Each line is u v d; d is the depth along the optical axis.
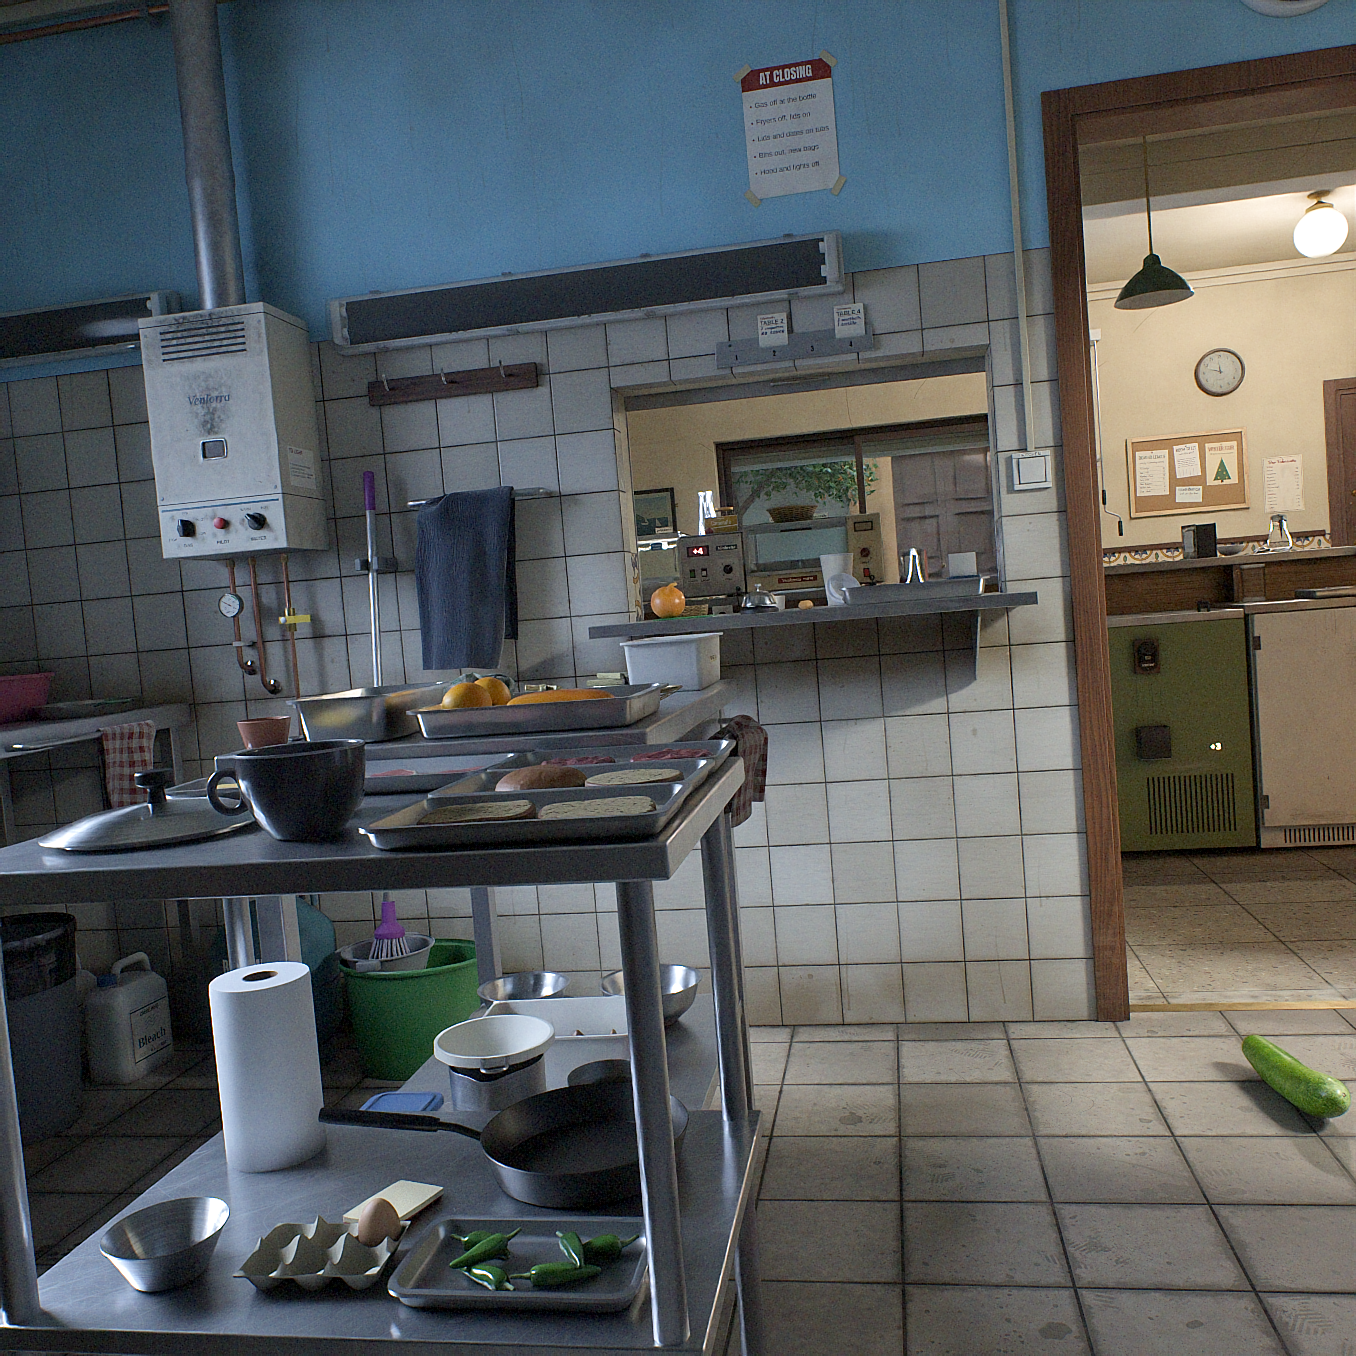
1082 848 2.793
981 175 2.725
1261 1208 1.939
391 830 1.009
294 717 3.120
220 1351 1.093
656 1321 1.024
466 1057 1.620
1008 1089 2.473
